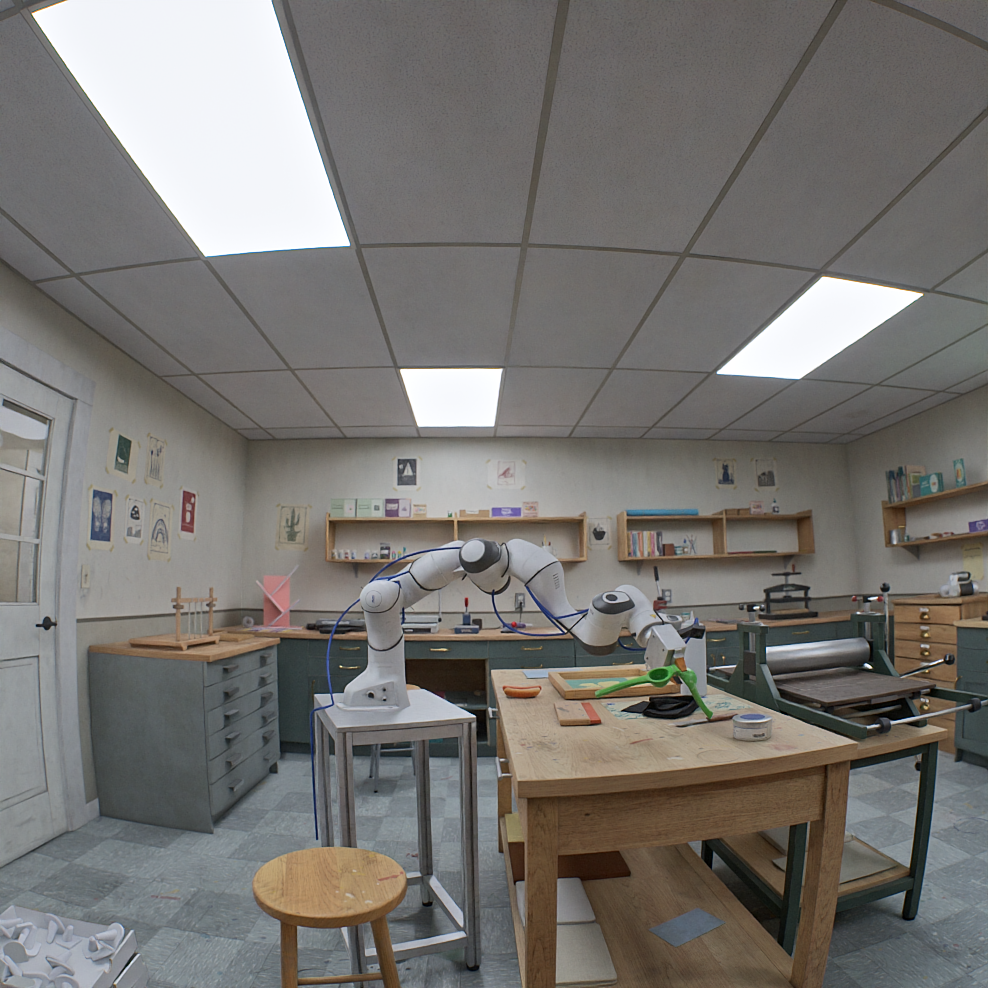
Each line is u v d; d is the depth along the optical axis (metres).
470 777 1.527
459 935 1.439
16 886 1.425
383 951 0.916
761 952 1.176
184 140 1.314
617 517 4.684
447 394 3.650
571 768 1.078
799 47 1.033
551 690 1.964
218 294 2.233
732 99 1.243
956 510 3.507
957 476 3.266
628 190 1.670
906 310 2.307
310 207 1.705
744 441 4.879
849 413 3.982
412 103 1.299
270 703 3.212
